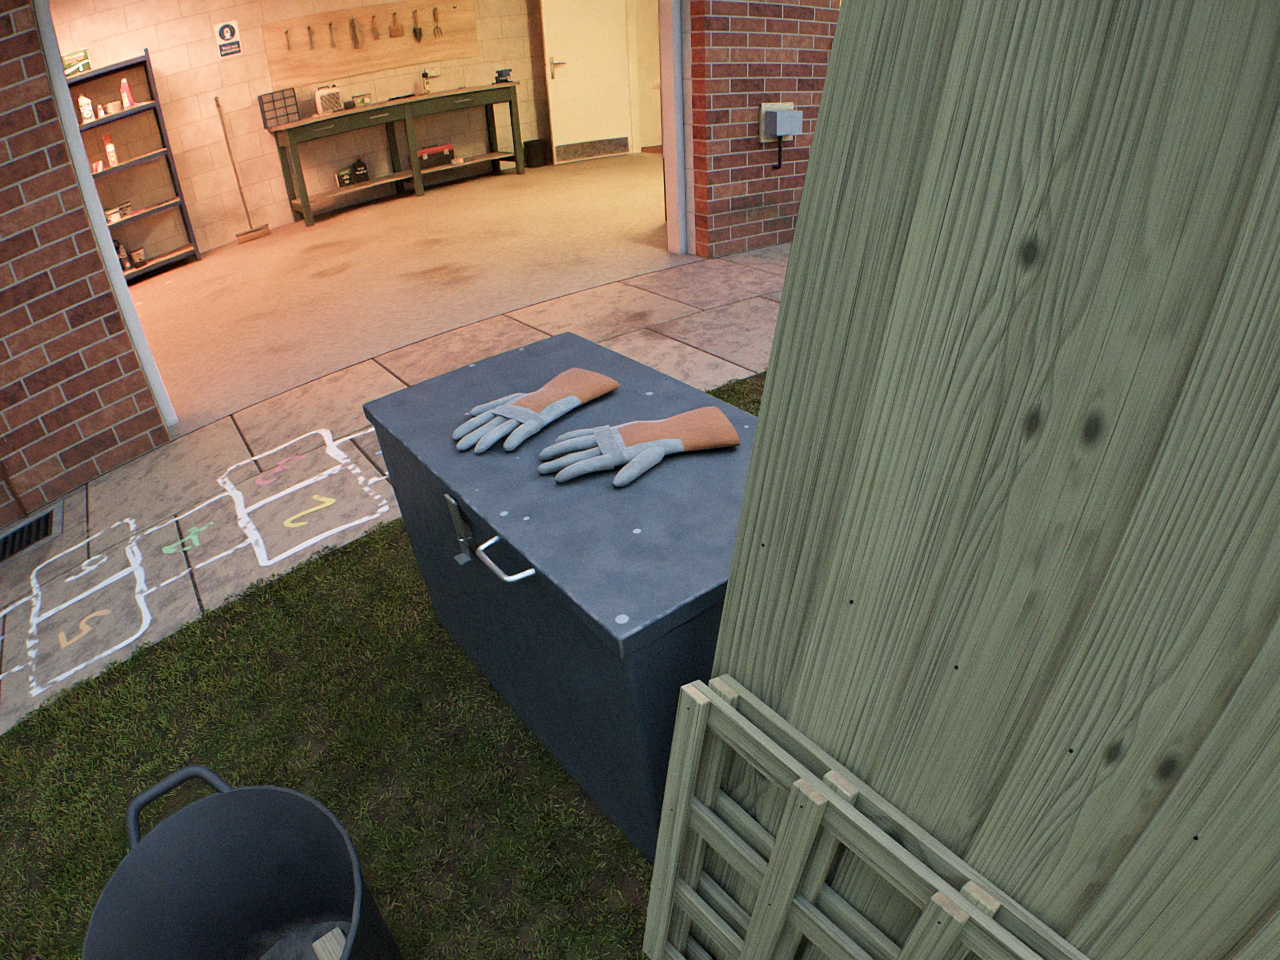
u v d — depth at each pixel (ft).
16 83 3.922
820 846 2.152
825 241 1.617
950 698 1.777
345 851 2.715
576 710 3.238
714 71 9.392
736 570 2.184
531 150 20.602
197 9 12.203
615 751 3.088
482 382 3.868
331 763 3.963
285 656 4.577
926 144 1.376
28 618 4.872
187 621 4.834
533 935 3.292
